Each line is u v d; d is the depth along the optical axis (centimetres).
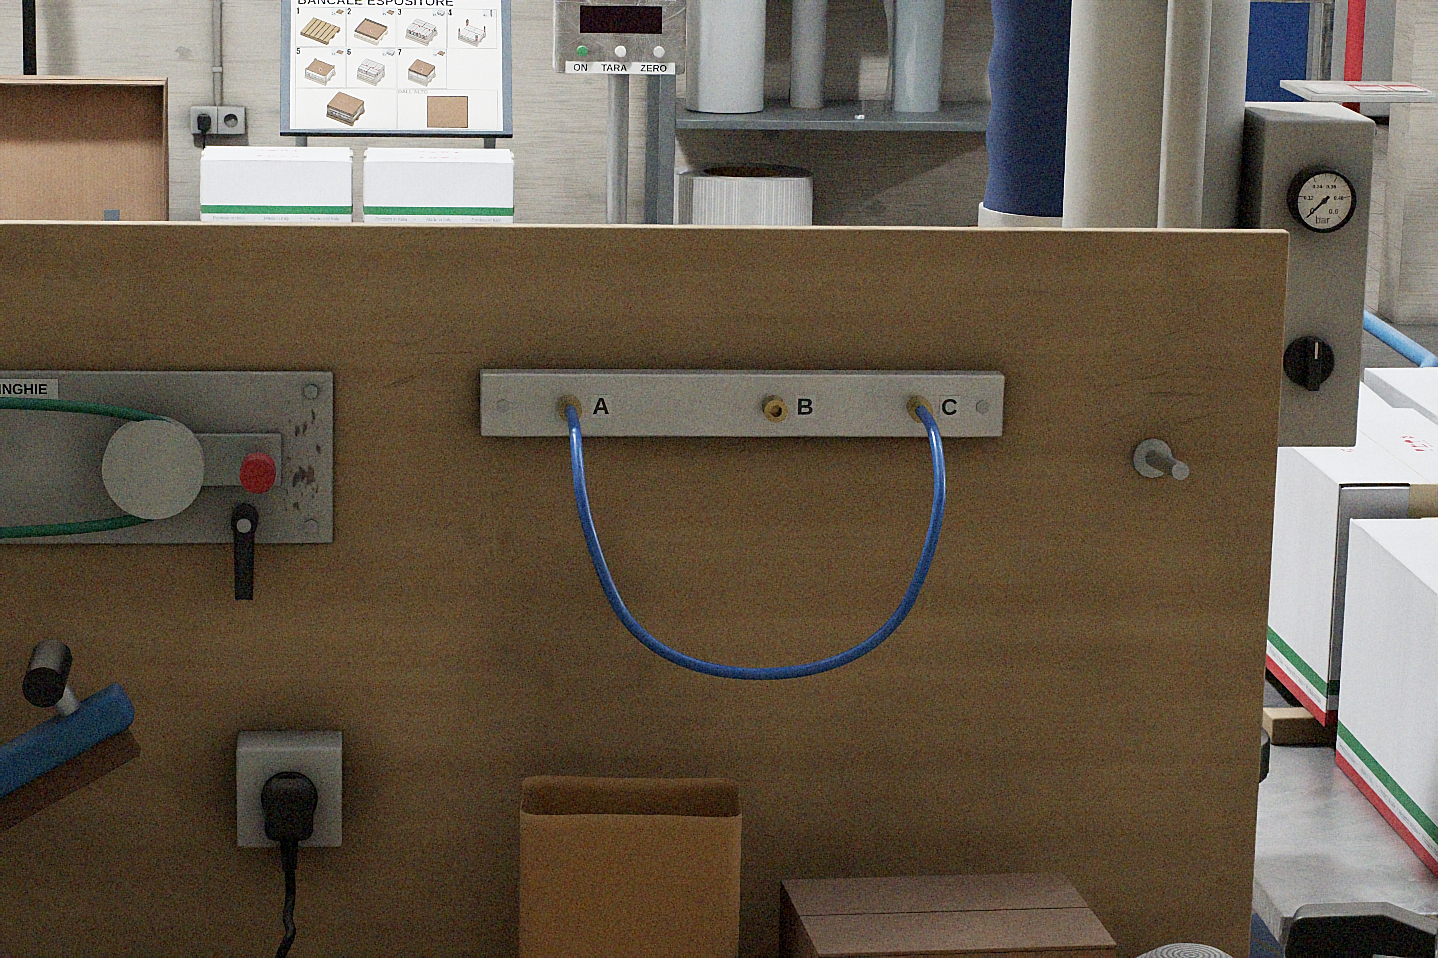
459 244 252.0
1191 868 267.0
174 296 250.9
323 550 255.7
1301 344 291.0
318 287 251.7
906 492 258.8
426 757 259.7
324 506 254.4
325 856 260.6
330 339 252.5
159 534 253.8
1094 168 290.0
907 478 258.6
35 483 252.2
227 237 250.3
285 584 256.0
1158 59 286.0
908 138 1024.5
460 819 261.0
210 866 260.0
